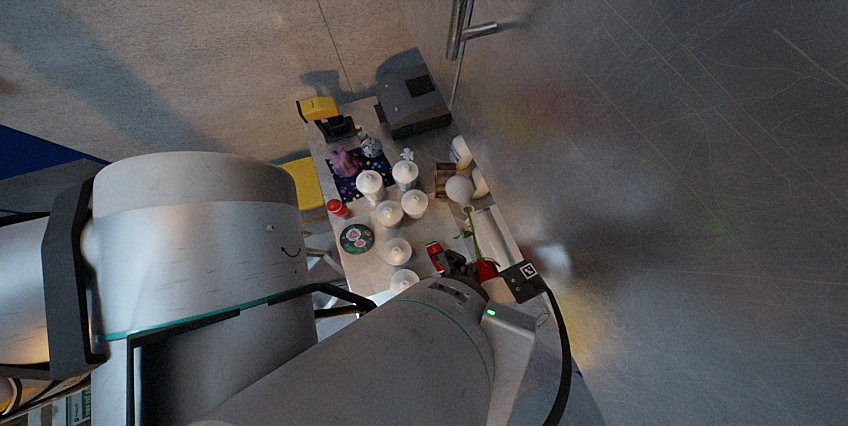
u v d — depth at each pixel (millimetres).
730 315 118
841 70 70
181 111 882
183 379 103
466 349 133
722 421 141
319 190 1226
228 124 1005
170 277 109
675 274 137
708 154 105
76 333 101
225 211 125
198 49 714
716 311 124
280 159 1345
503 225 796
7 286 114
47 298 106
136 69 711
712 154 104
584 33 138
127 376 95
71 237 112
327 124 981
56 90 695
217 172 128
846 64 69
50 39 592
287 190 163
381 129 987
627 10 115
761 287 104
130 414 87
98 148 915
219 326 113
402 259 721
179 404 101
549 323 771
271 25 716
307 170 1259
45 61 627
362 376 87
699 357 141
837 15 68
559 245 234
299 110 805
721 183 104
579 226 198
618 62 126
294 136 1205
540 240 264
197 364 106
